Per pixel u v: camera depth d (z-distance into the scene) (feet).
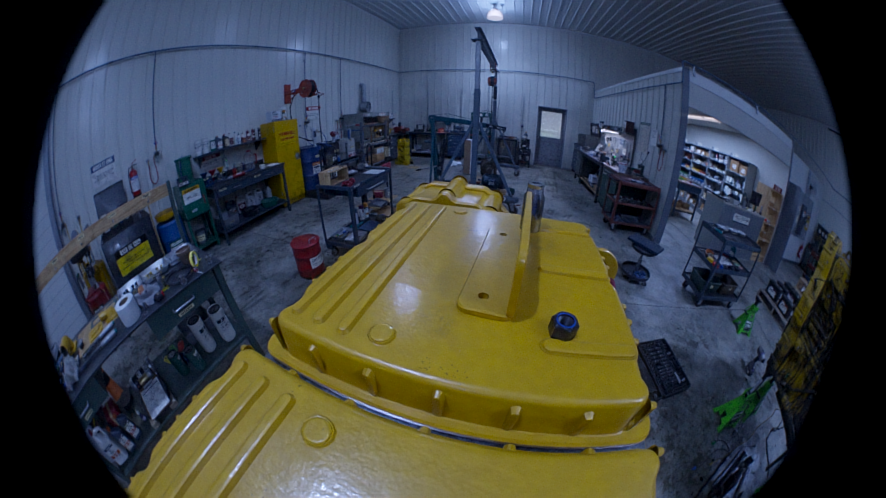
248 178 10.222
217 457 0.238
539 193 1.205
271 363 0.536
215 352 3.608
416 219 1.391
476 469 0.346
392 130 25.387
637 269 7.737
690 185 12.915
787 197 5.051
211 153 8.723
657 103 9.862
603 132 19.575
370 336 0.660
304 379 0.702
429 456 0.374
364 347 0.633
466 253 1.100
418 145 29.728
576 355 0.592
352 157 17.928
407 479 0.324
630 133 13.185
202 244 8.785
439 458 0.371
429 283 0.906
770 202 6.557
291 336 0.679
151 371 2.214
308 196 15.695
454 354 0.626
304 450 0.343
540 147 27.068
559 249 1.136
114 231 3.481
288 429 0.378
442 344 0.657
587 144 21.381
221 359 3.515
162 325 2.237
